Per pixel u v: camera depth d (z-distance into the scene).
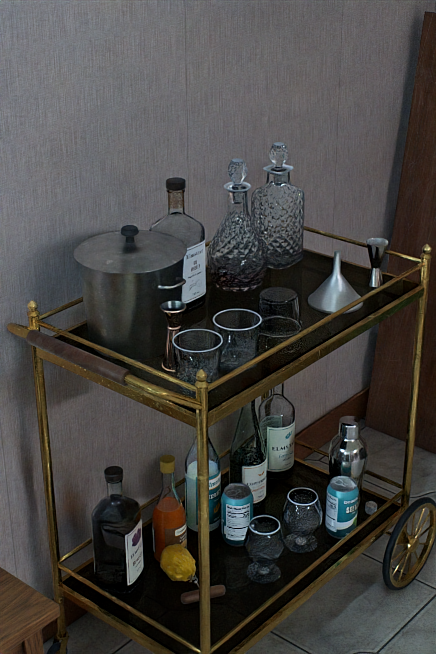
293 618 2.365
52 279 2.027
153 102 2.097
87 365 1.710
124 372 1.668
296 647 2.286
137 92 2.056
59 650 2.228
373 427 3.048
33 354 1.937
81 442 2.222
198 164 2.252
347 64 2.560
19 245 1.941
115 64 1.992
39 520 2.193
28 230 1.947
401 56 2.732
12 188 1.890
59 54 1.885
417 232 2.825
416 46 2.772
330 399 2.957
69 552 2.176
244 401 1.776
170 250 1.845
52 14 1.848
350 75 2.583
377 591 2.443
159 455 2.438
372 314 2.038
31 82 1.855
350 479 2.277
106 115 2.012
